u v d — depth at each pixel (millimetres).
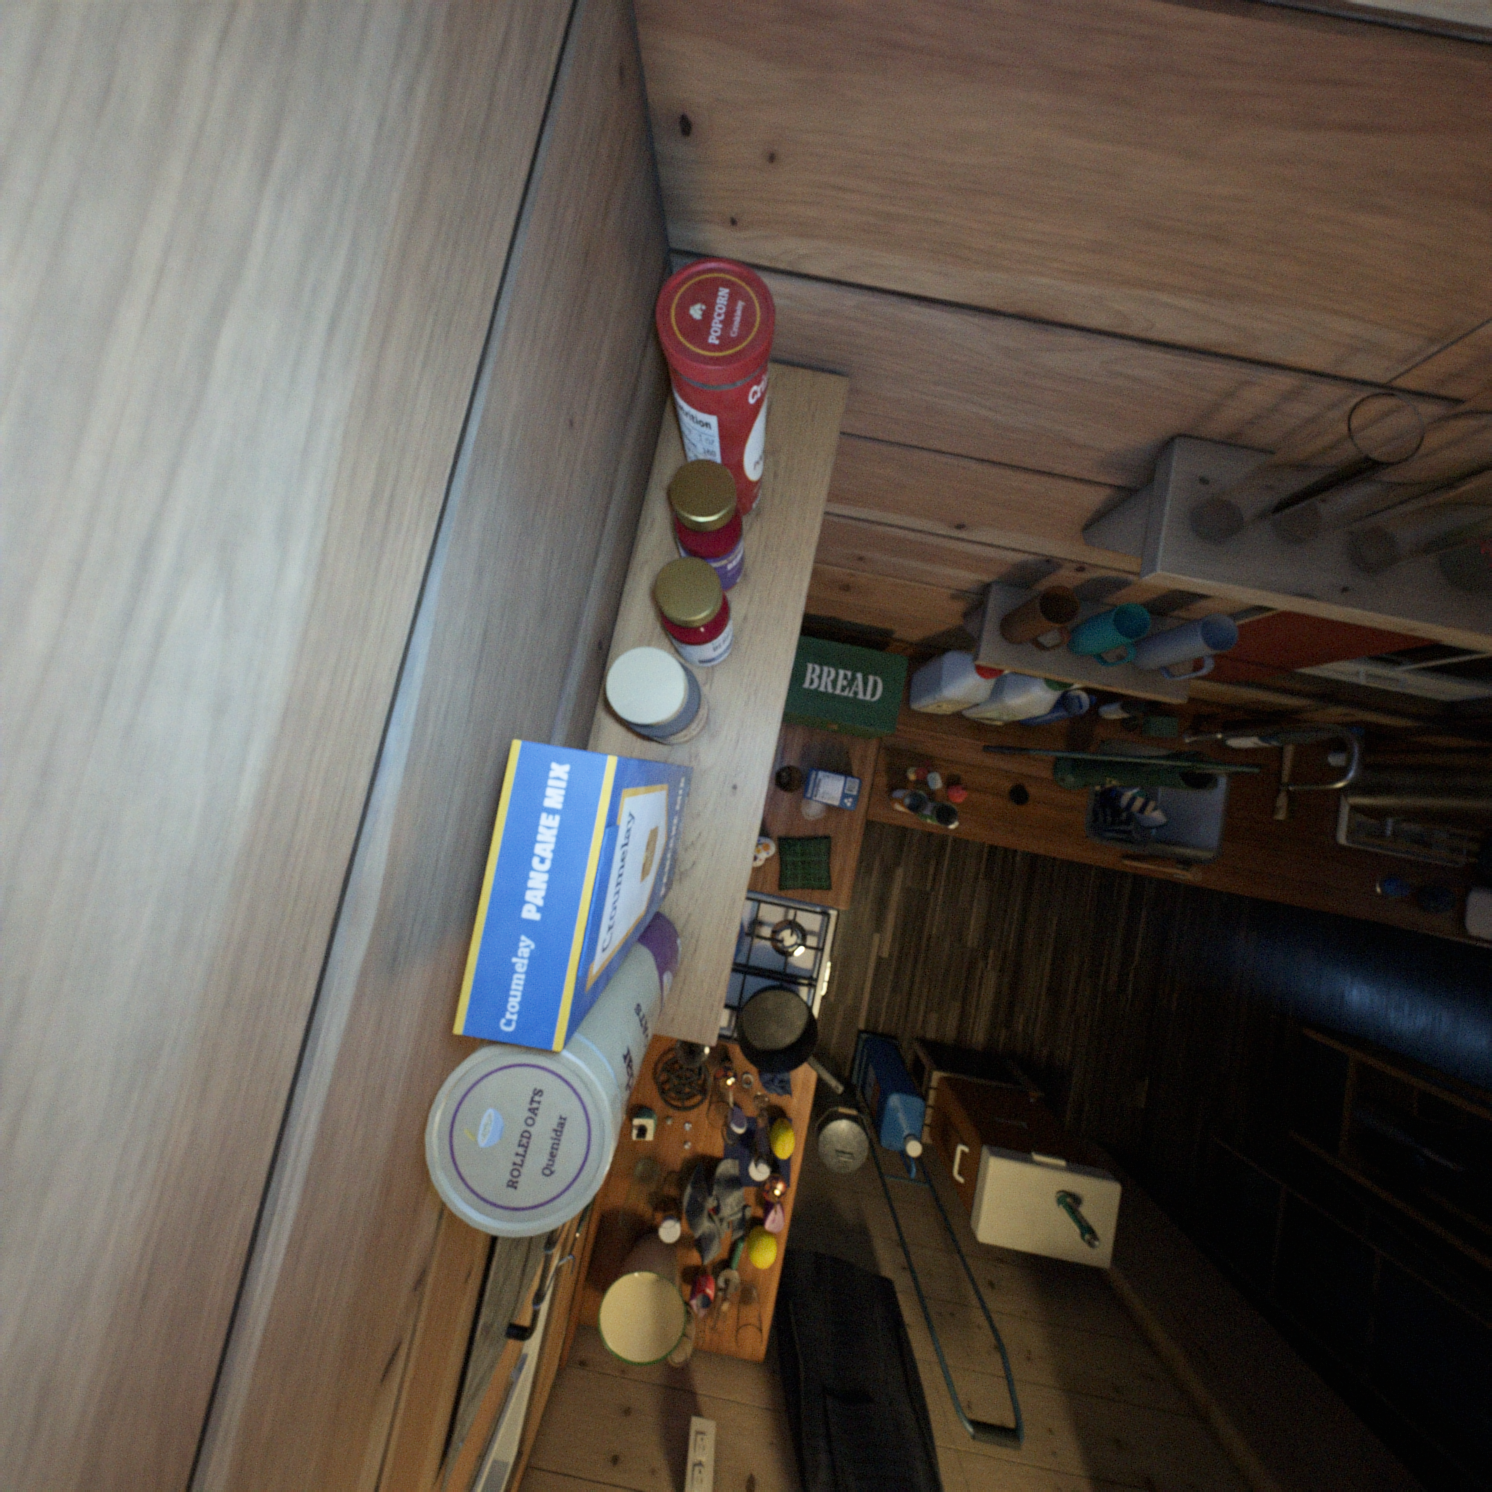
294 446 121
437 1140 175
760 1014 997
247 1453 175
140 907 109
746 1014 997
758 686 378
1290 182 241
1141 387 362
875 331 361
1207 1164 1873
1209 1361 1115
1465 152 221
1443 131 216
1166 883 1947
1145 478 450
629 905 216
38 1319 106
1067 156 248
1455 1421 1280
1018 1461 919
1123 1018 1910
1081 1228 1201
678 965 363
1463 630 384
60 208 78
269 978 144
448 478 176
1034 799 1071
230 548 112
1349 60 203
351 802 161
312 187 113
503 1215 173
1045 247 288
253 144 101
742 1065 1030
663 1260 933
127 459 92
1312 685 847
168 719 107
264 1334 171
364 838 172
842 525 630
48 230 78
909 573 723
